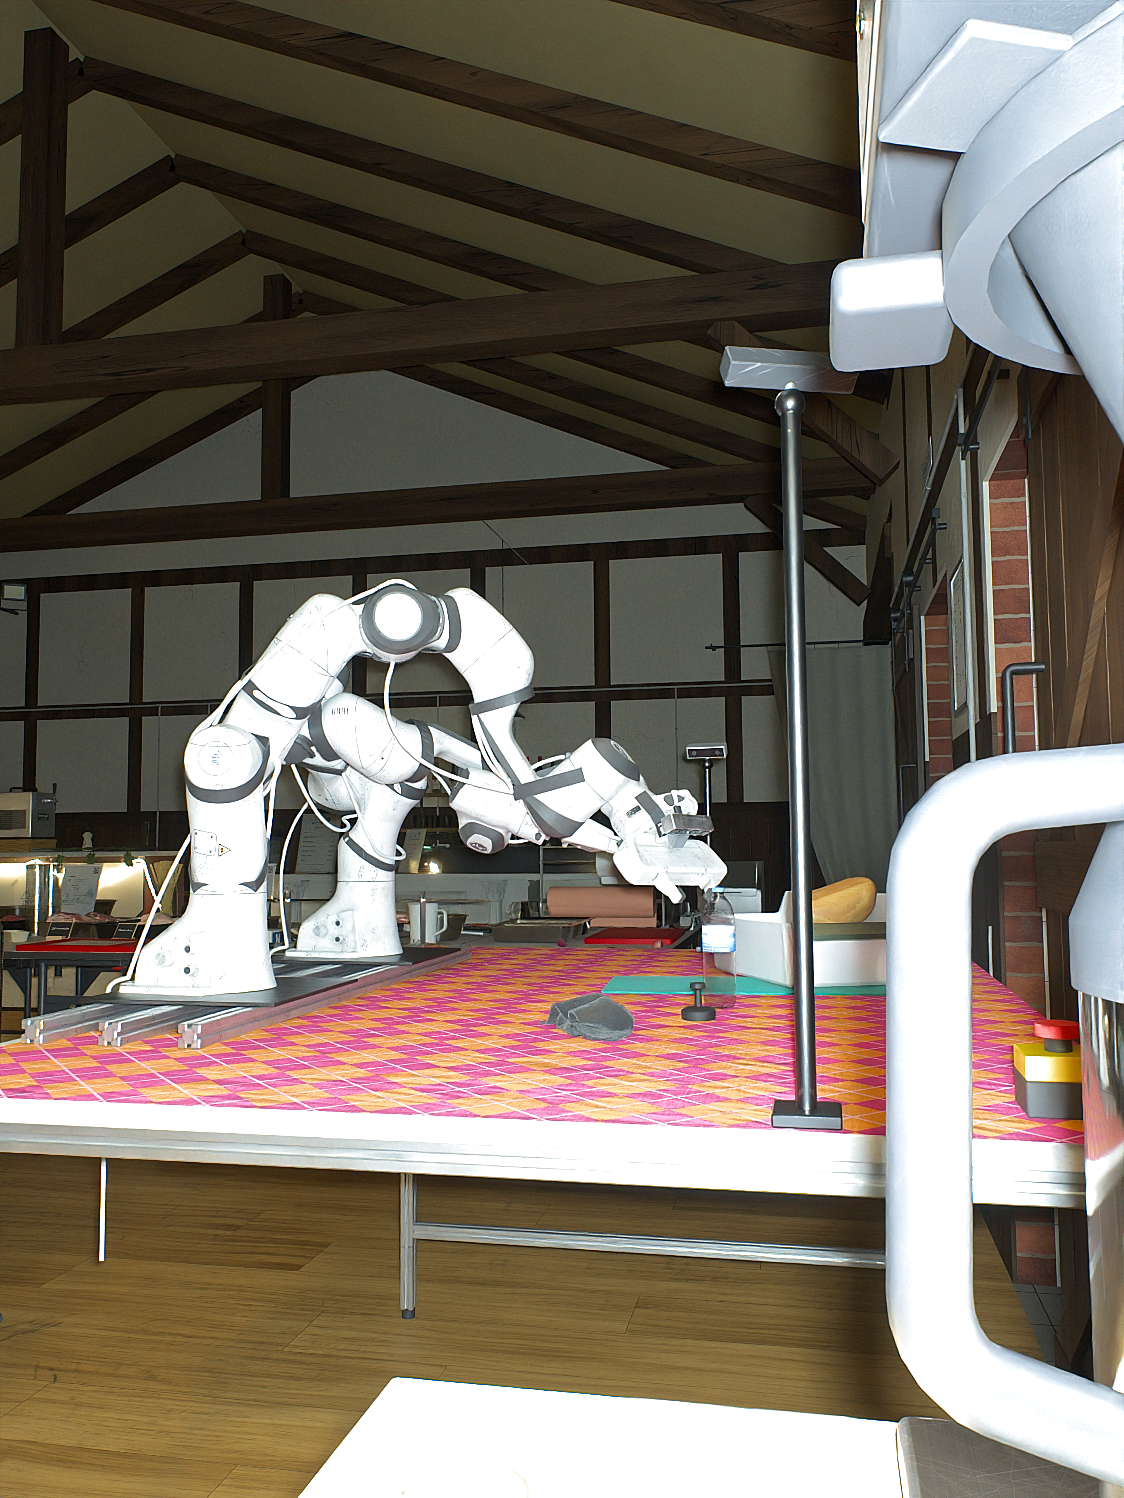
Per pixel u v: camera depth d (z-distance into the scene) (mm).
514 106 5068
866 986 1971
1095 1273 278
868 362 365
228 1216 3540
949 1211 244
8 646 11326
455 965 2402
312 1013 1732
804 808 1051
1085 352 298
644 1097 1141
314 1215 3542
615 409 8899
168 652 10965
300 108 6239
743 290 5376
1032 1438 244
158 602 11025
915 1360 245
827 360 1086
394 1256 3183
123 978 1786
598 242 6079
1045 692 2120
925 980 248
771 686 9780
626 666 10051
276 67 5887
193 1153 1126
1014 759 258
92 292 8570
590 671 10114
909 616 5028
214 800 1674
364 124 6120
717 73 4478
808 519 9822
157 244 8379
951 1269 243
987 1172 976
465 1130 1061
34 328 6172
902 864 254
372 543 10620
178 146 7501
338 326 5786
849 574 7983
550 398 9747
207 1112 1115
